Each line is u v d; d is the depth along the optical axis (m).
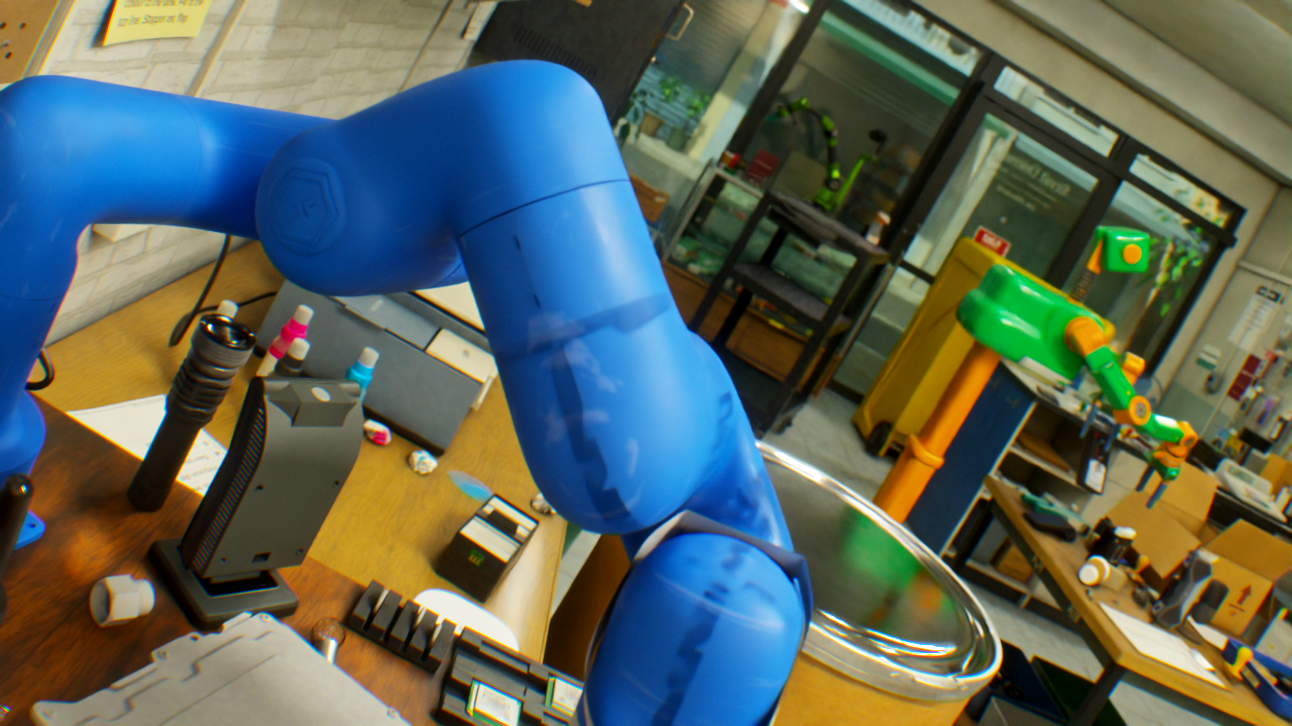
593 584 1.324
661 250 6.006
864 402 6.031
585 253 0.401
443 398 1.336
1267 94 6.057
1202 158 6.645
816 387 5.905
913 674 1.140
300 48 1.426
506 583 1.146
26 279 0.485
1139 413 2.484
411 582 1.046
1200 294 6.703
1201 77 6.338
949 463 4.710
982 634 1.391
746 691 0.367
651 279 0.417
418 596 0.969
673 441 0.388
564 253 0.399
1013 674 3.009
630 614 0.381
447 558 1.087
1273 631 4.251
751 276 4.726
